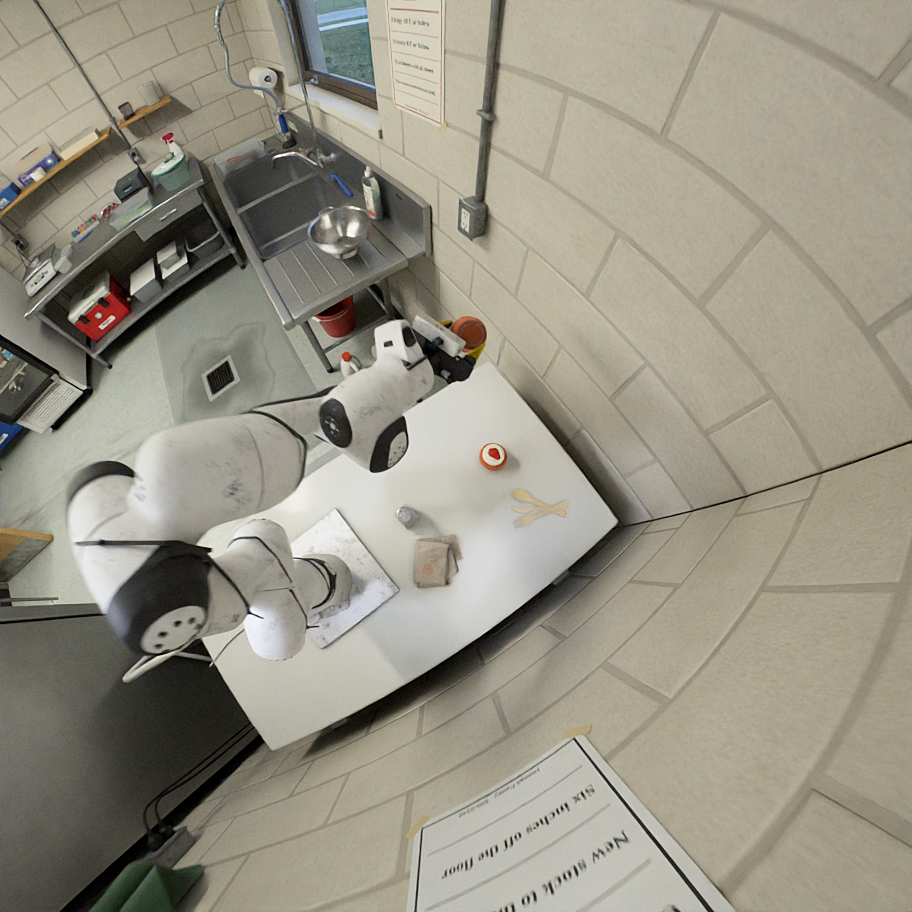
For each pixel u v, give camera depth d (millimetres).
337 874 233
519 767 343
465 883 176
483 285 1080
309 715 716
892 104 103
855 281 230
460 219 860
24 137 756
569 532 911
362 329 1885
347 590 817
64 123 870
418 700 829
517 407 1031
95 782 371
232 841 357
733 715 205
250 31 1072
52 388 1564
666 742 236
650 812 168
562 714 415
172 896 193
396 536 899
